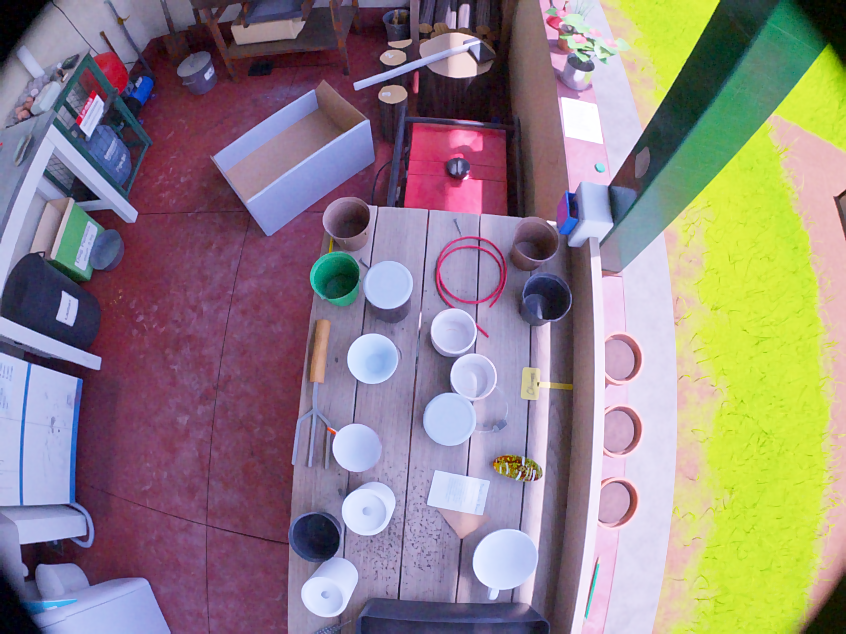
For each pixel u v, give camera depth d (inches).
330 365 33.46
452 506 30.49
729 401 65.55
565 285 31.88
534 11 52.53
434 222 36.73
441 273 35.50
